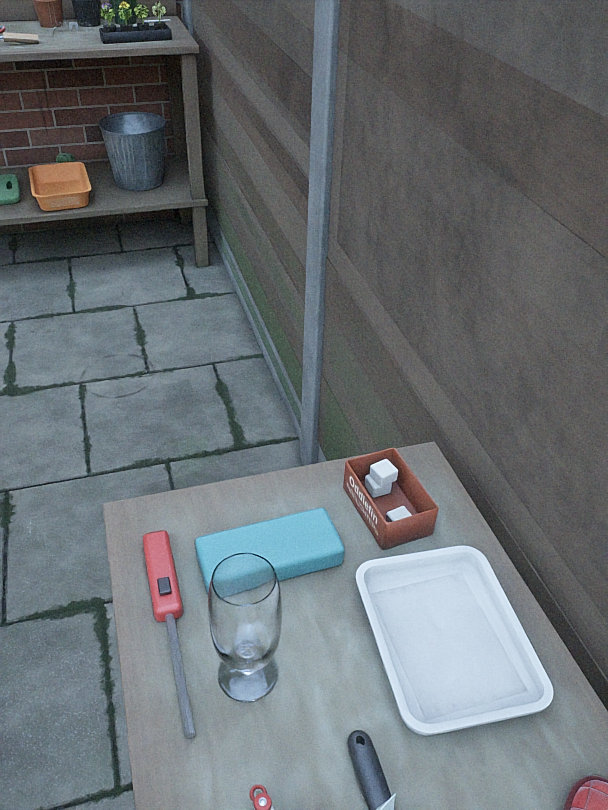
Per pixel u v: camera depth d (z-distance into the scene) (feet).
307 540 2.824
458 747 2.327
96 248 10.288
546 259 2.683
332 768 2.265
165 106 10.077
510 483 3.223
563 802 2.204
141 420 7.422
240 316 8.994
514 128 2.742
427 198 3.555
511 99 2.730
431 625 2.664
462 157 3.160
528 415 2.986
